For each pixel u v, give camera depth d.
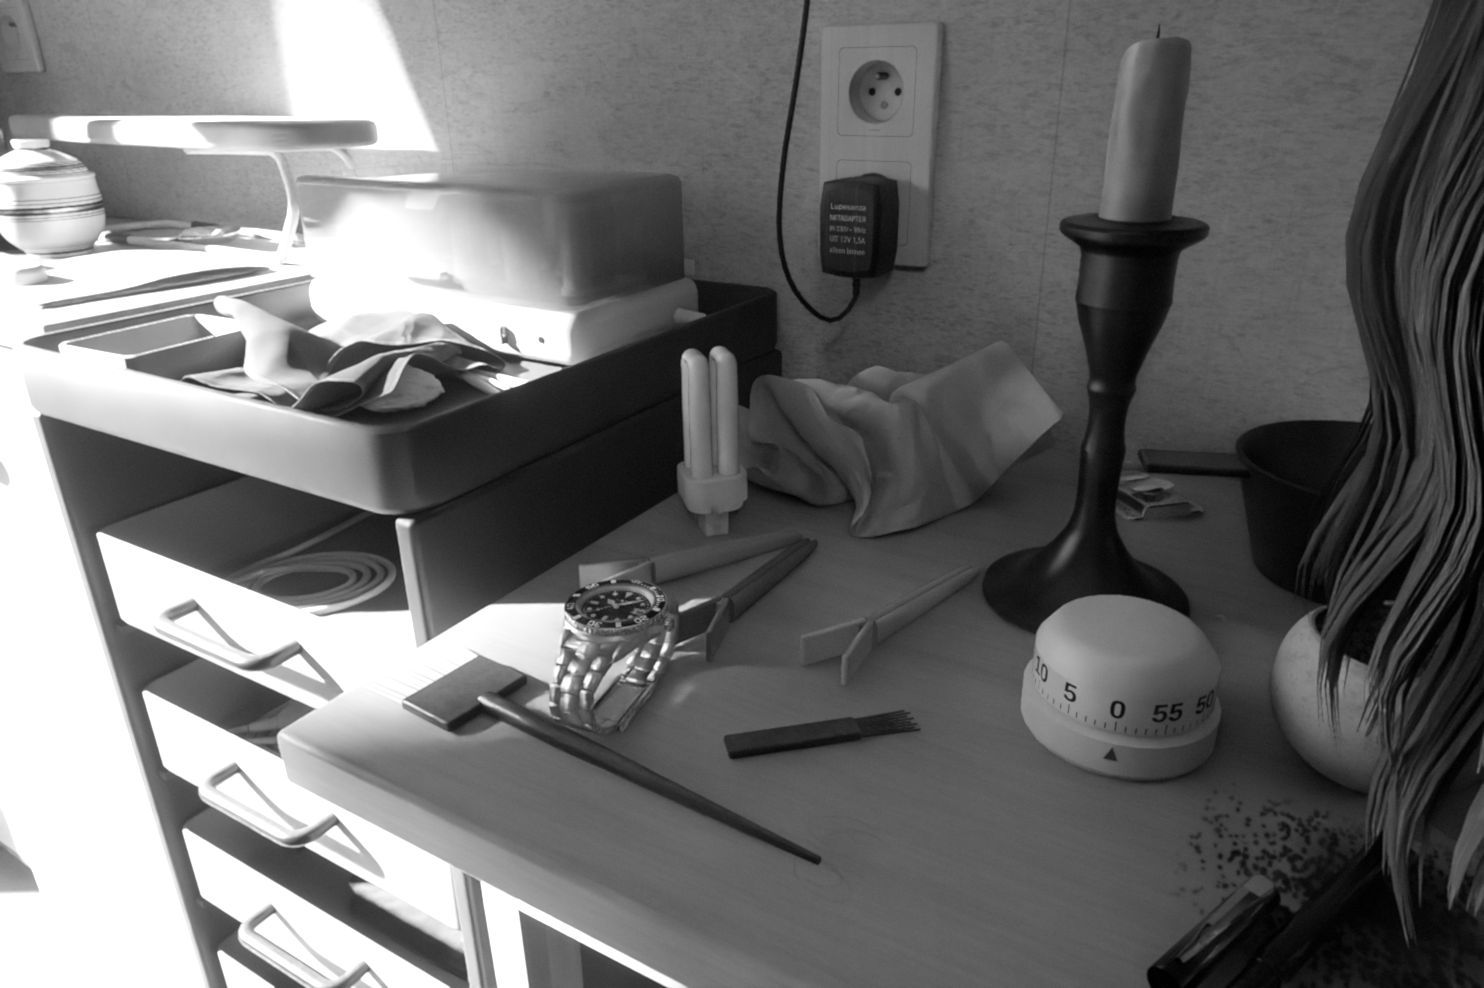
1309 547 0.185
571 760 0.374
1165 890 0.311
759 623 0.465
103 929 1.044
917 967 0.286
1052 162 0.625
